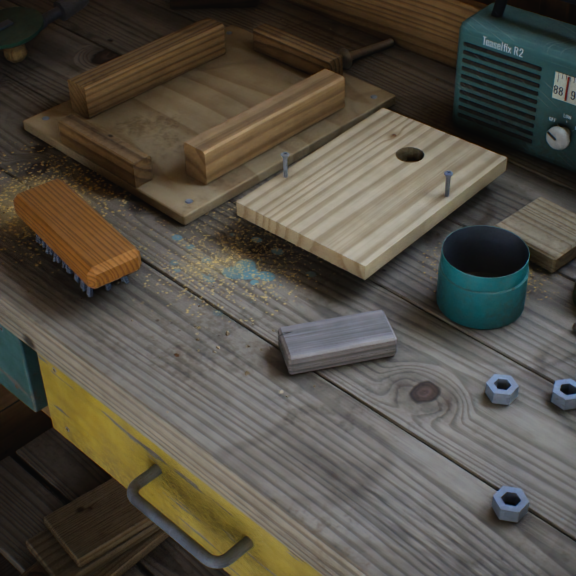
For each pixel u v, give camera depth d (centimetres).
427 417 85.8
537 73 107.8
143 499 91.1
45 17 132.5
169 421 86.1
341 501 79.5
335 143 110.0
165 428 86.6
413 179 104.8
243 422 85.8
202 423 85.8
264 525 82.2
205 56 128.2
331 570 77.9
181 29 127.3
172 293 98.2
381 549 76.2
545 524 77.6
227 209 108.0
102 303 97.3
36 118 119.9
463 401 87.1
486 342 92.3
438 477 81.1
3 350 107.4
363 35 136.1
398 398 87.5
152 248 103.4
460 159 107.3
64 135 114.4
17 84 128.4
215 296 97.8
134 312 96.3
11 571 181.6
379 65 130.1
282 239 104.1
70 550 156.4
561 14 117.9
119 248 95.8
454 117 117.5
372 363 90.7
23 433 194.4
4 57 133.7
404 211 100.8
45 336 95.2
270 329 94.2
